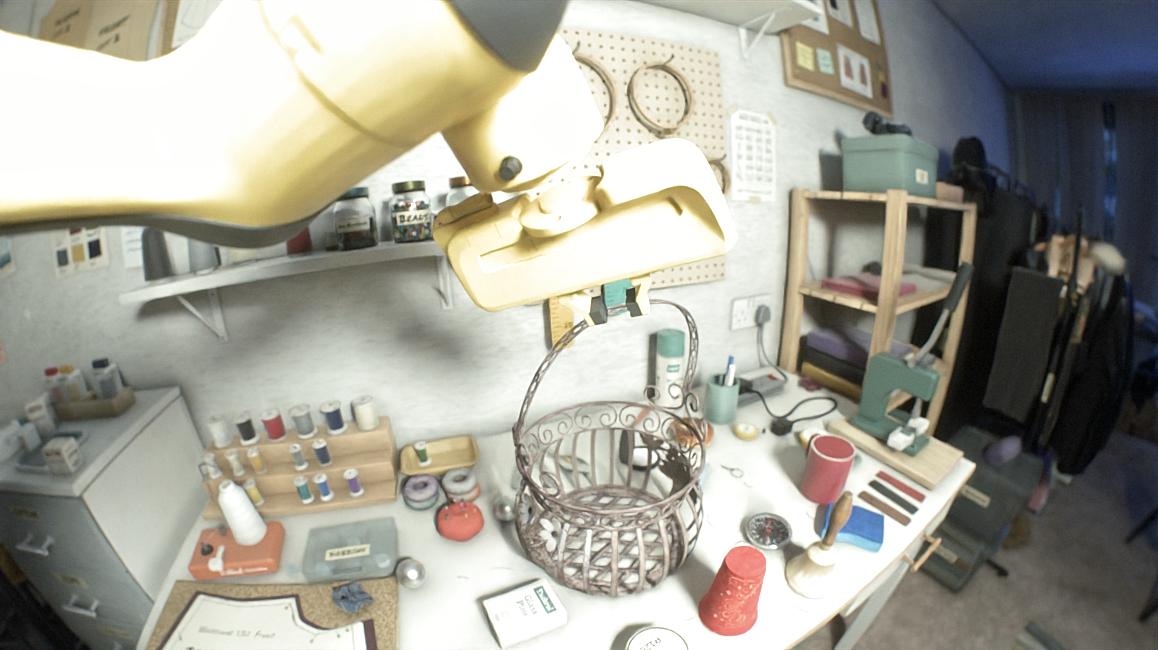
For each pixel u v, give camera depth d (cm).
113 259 52.0
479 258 27.8
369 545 50.1
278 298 67.0
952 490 46.8
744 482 63.5
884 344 75.6
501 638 36.8
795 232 98.2
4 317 38.6
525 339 85.1
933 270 100.5
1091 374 50.4
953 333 98.0
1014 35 95.6
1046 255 67.9
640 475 69.3
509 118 17.7
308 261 52.4
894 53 104.2
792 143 95.8
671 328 90.3
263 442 64.6
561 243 25.9
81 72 5.2
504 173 18.7
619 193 21.3
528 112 17.7
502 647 37.3
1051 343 68.1
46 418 34.6
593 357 91.4
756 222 97.6
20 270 39.9
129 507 37.5
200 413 65.5
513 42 9.4
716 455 72.3
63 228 6.5
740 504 58.3
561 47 17.9
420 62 8.8
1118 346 40.2
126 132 7.3
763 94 89.2
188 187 9.9
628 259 25.6
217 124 9.0
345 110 9.6
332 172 12.0
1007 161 175.8
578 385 92.1
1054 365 60.7
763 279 103.0
